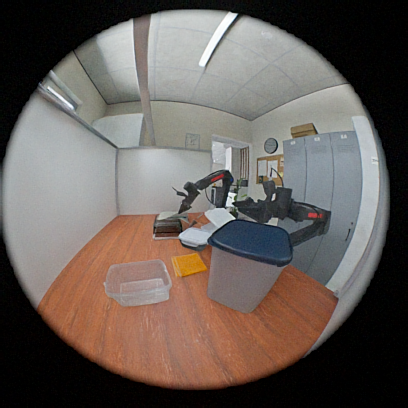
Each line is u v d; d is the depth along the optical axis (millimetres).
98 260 332
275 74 498
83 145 374
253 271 166
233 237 235
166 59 518
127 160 922
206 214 660
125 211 999
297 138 739
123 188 958
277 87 704
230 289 201
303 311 102
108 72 445
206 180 737
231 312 191
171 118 1484
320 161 551
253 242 207
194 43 308
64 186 278
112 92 848
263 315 154
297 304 139
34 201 107
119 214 977
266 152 1613
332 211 465
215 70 709
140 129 1131
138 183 995
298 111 814
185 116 1533
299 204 303
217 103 1452
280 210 304
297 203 316
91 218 510
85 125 324
